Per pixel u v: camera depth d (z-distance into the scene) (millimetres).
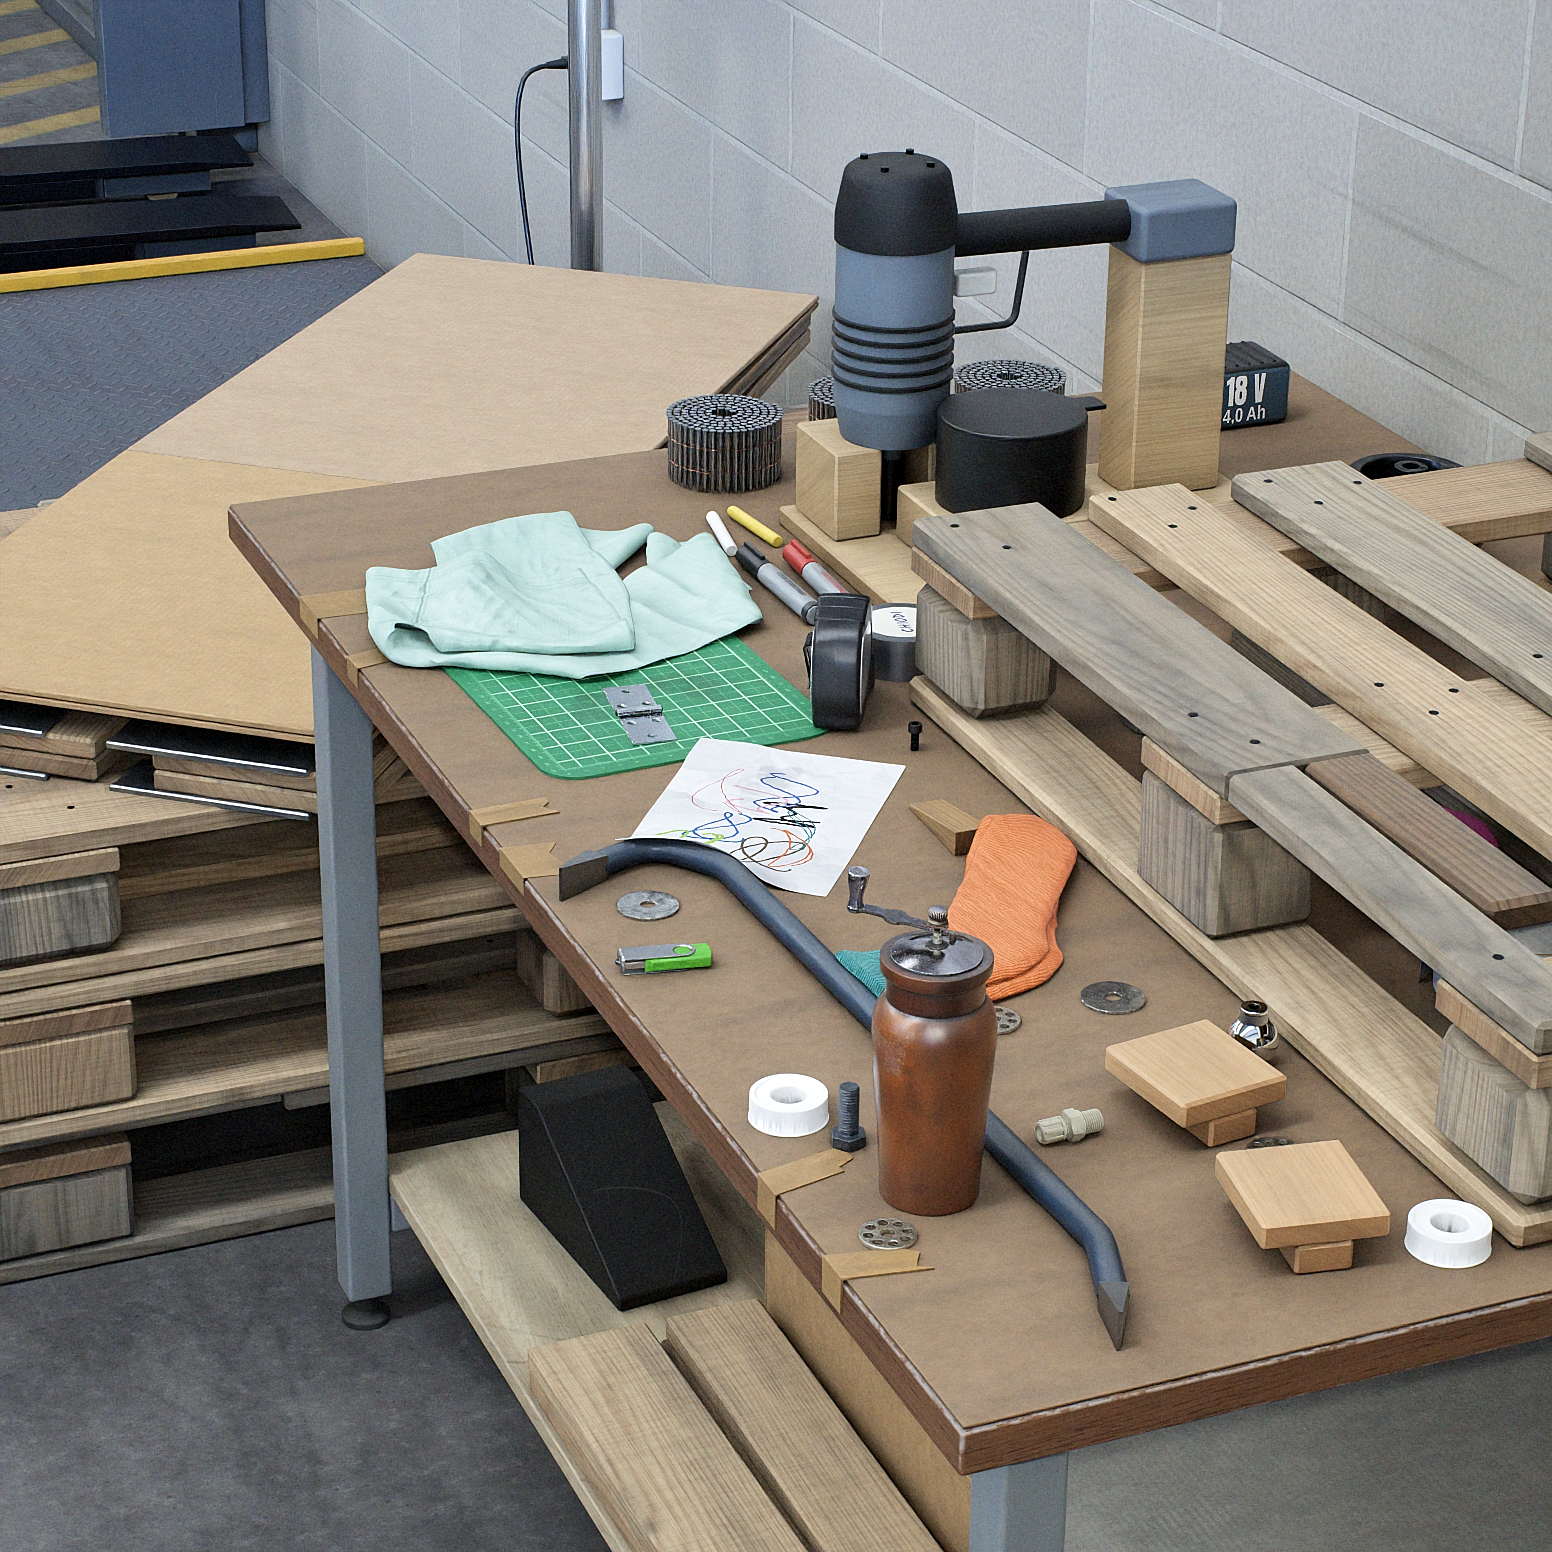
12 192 6328
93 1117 3362
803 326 4382
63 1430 3203
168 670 3353
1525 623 2517
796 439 3238
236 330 5723
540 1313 3099
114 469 3804
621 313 4319
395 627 2845
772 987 2338
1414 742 2356
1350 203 3325
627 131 4995
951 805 2564
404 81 5887
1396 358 3293
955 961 2044
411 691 2744
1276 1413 2789
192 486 3763
